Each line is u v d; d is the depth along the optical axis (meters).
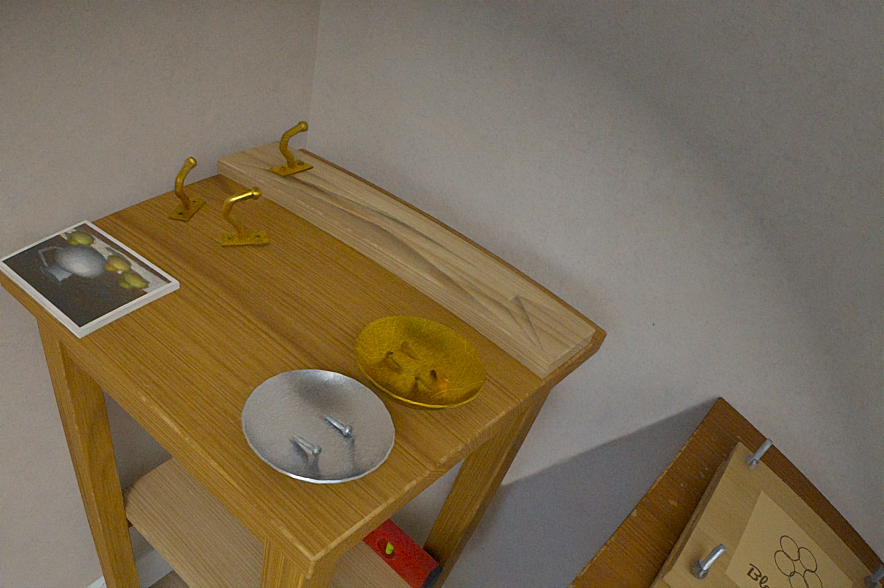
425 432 0.456
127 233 0.571
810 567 0.373
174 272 0.539
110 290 0.515
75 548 1.057
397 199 0.624
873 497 0.415
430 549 0.874
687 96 0.359
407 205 0.619
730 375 0.492
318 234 0.578
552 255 0.579
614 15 0.353
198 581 0.850
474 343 0.509
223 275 0.538
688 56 0.332
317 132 0.704
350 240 0.563
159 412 0.457
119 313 0.503
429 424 0.460
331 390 0.462
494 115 0.519
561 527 0.799
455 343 0.490
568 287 0.588
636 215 0.476
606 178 0.475
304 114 0.687
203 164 0.661
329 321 0.511
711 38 0.304
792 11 0.231
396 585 0.856
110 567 0.973
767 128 0.321
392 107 0.601
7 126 0.479
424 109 0.573
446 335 0.493
